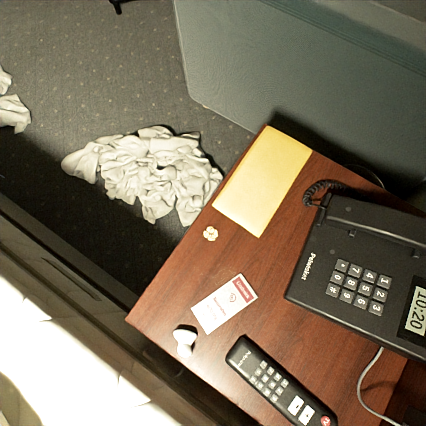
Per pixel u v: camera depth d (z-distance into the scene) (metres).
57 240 0.878
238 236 0.498
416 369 0.412
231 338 0.451
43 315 0.382
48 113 1.243
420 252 0.412
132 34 1.366
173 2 0.800
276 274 0.478
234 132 1.193
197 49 0.894
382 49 0.576
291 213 0.509
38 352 0.361
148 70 1.299
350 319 0.412
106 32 1.373
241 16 0.701
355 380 0.429
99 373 0.355
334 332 0.450
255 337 0.450
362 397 0.423
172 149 1.027
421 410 0.364
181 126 1.208
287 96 0.838
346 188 0.514
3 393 0.349
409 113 0.655
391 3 0.804
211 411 0.435
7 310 0.377
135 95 1.260
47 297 0.443
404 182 0.849
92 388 0.348
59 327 0.378
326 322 0.454
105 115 1.233
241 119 1.078
